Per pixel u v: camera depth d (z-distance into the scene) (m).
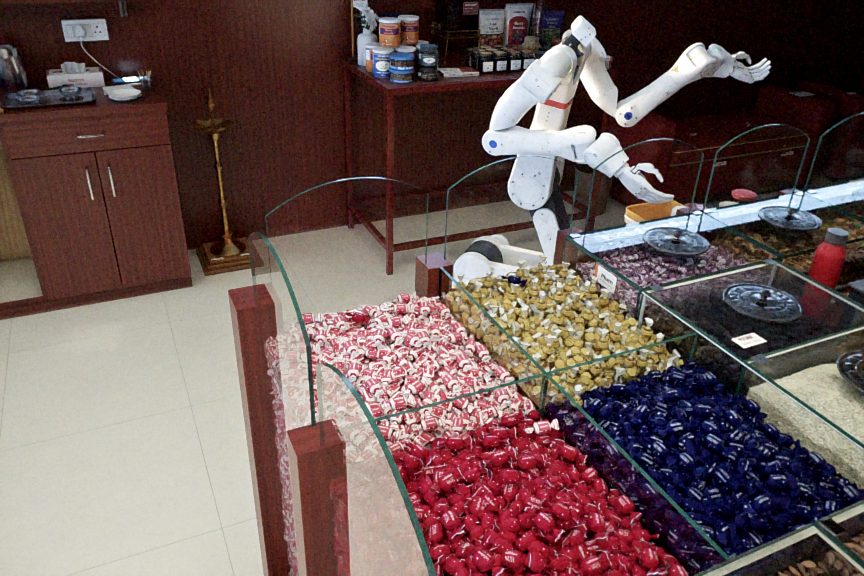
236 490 2.247
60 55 3.051
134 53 3.170
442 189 4.156
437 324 1.606
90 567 1.978
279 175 3.723
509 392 1.390
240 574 1.975
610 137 2.162
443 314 1.607
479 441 1.218
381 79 3.225
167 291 3.320
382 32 3.240
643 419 1.247
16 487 2.227
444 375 1.352
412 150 3.993
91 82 3.039
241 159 3.598
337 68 3.596
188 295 3.295
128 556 2.015
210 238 3.719
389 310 1.634
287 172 3.735
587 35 2.246
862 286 1.623
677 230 1.784
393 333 1.436
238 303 1.483
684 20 4.393
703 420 1.240
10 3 2.770
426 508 1.090
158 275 3.218
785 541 0.978
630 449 1.201
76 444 2.405
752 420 1.305
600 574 0.986
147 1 3.099
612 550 1.025
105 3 3.035
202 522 2.130
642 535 1.075
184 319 3.114
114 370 2.773
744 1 4.528
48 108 2.747
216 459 2.365
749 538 1.064
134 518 2.135
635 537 1.077
